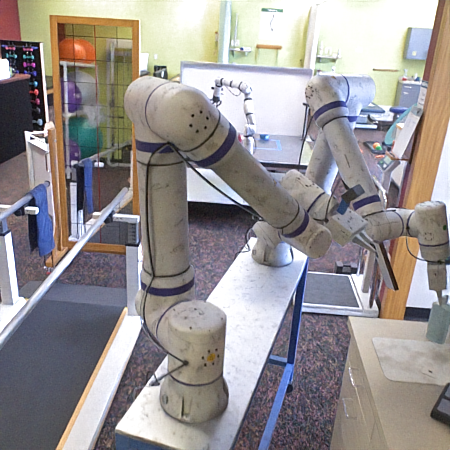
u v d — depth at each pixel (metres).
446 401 1.472
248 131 4.609
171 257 1.335
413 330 1.872
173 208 1.280
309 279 3.878
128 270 3.133
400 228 1.733
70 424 2.421
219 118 1.105
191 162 4.762
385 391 1.545
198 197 5.051
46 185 3.371
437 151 2.968
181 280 1.368
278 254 2.213
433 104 2.865
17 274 3.844
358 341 1.786
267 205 1.286
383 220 1.704
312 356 3.083
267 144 5.378
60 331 3.120
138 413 1.351
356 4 11.040
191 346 1.258
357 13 11.108
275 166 4.683
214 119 1.092
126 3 11.391
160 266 1.343
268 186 1.258
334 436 2.140
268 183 1.257
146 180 1.233
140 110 1.161
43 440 2.316
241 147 1.186
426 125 2.914
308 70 5.557
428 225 1.664
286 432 2.493
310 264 4.286
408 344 1.780
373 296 3.467
